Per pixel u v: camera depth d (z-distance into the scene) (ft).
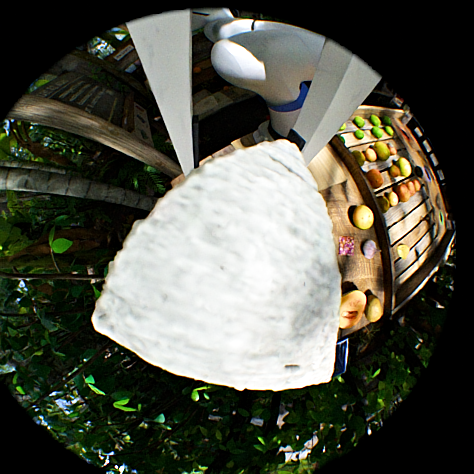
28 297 0.889
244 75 0.234
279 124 0.611
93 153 5.816
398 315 1.378
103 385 1.181
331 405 0.923
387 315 1.744
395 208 0.577
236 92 2.749
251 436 1.017
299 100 0.318
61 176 1.265
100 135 0.784
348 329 0.893
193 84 1.843
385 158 0.442
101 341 2.659
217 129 4.104
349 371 1.614
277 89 0.288
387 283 0.631
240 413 1.927
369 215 0.648
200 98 3.082
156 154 1.508
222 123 3.993
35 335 1.214
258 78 0.241
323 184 0.971
